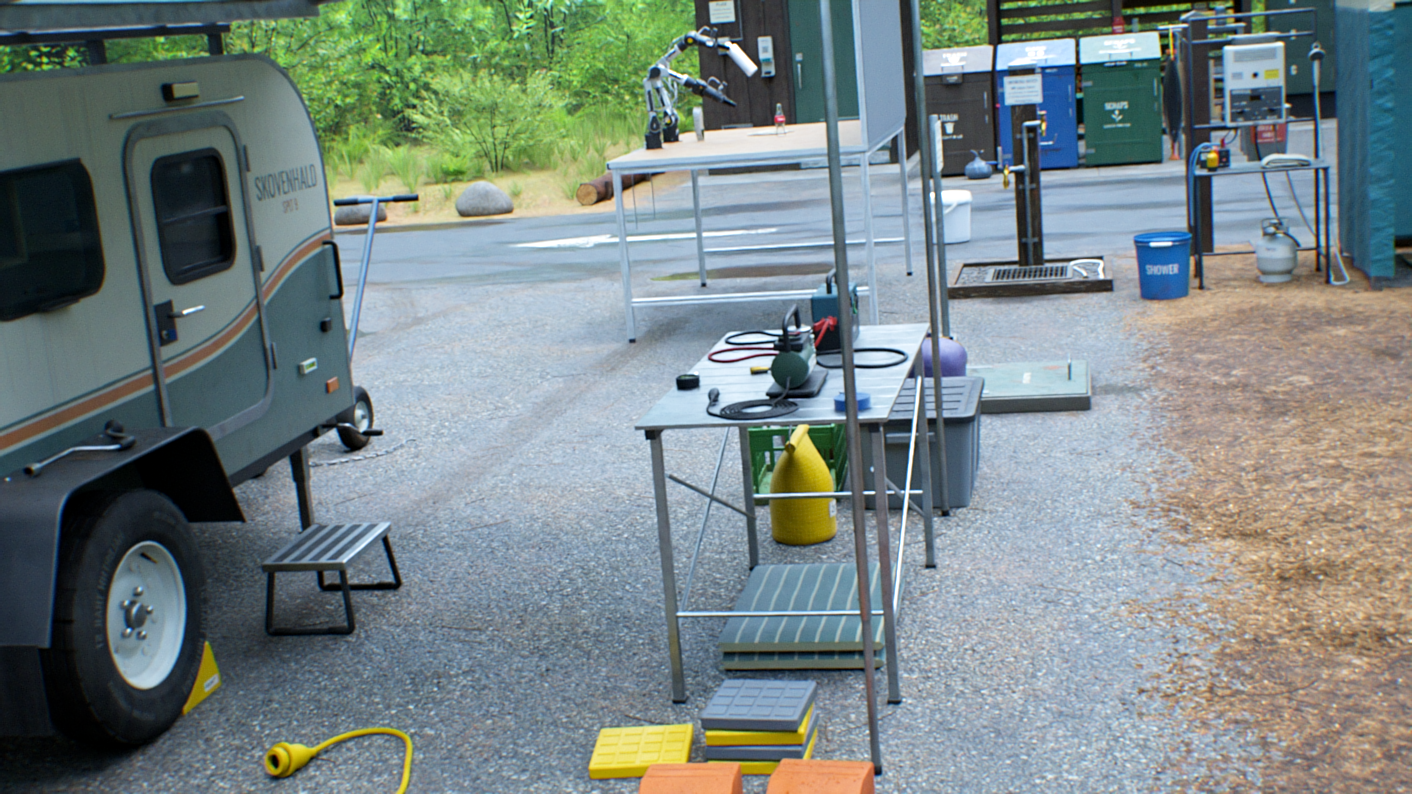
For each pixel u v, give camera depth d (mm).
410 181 16637
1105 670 4200
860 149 8542
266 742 4208
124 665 4234
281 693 4521
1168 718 3891
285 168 5533
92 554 4031
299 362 5577
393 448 7101
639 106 21681
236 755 4146
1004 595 4780
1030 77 9690
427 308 10781
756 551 5162
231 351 5140
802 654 4370
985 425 6668
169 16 4749
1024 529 5347
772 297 8806
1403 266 9255
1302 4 18032
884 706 4101
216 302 5064
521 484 6397
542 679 4460
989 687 4158
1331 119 18182
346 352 5924
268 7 5324
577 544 5596
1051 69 15339
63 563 4017
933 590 4870
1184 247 8877
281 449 5575
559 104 17413
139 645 4304
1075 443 6294
